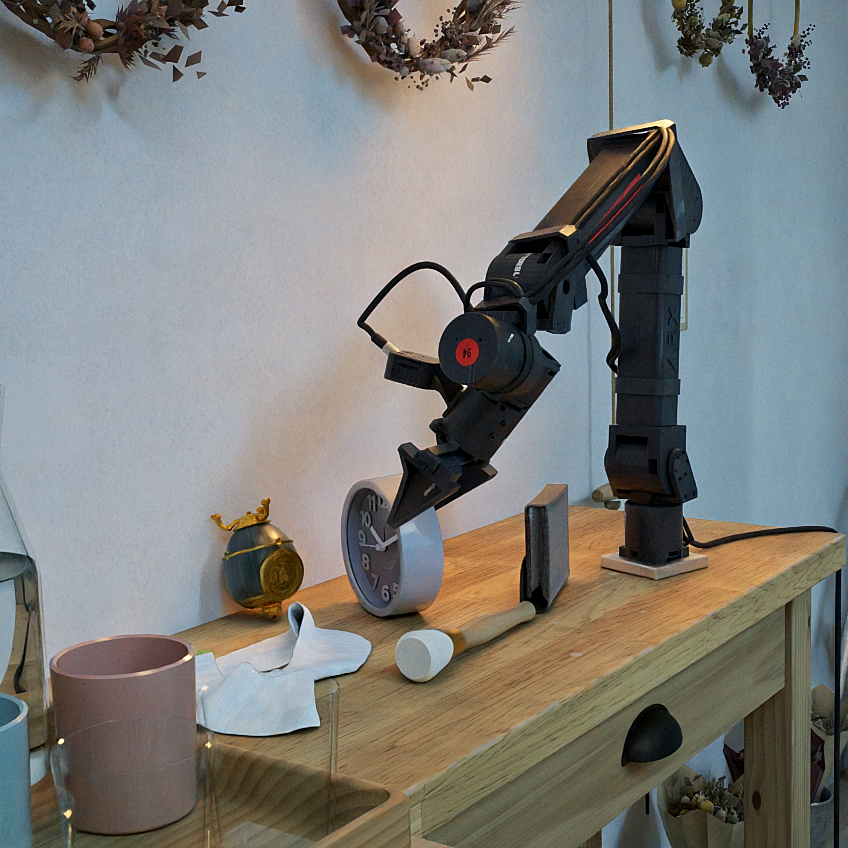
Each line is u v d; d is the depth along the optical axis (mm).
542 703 1035
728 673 1412
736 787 2055
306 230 1383
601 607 1297
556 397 1824
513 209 1707
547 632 1220
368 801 561
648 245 1371
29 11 1050
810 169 2564
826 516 2752
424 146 1543
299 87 1362
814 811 2302
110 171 1168
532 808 1090
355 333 1458
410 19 1508
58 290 1129
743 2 2260
